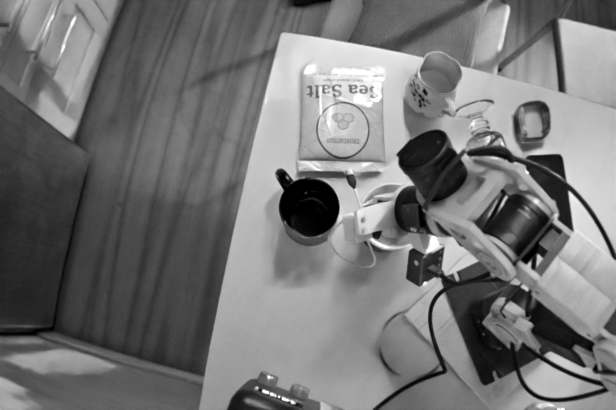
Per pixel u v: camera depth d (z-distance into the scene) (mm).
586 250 440
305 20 1679
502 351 751
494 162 491
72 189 1453
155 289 1507
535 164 505
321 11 1686
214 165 1581
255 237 805
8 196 1111
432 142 505
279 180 785
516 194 476
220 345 772
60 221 1408
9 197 1116
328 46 867
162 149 1591
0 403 668
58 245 1416
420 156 501
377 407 748
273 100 848
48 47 1210
